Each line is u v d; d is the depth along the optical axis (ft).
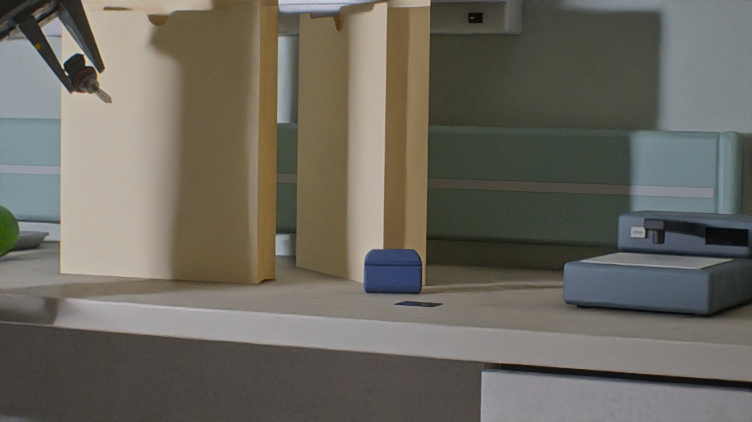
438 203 6.414
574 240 6.205
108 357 7.075
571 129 6.206
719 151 5.972
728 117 6.058
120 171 5.779
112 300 5.075
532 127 6.362
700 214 5.459
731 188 5.957
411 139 5.598
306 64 6.174
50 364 7.197
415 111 5.596
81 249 5.850
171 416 6.965
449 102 6.492
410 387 6.522
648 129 6.181
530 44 6.347
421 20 5.582
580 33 6.266
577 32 6.271
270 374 6.767
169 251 5.732
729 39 6.041
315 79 6.093
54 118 7.230
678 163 6.030
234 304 5.028
